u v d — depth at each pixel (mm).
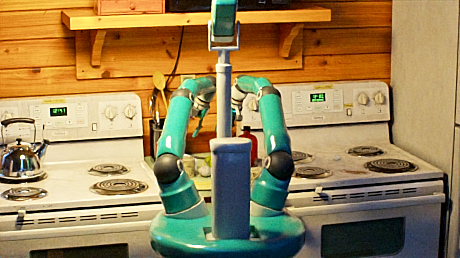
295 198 3983
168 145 3401
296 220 3389
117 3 3975
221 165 3146
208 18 4080
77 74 4313
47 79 4300
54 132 4237
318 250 4072
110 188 3878
